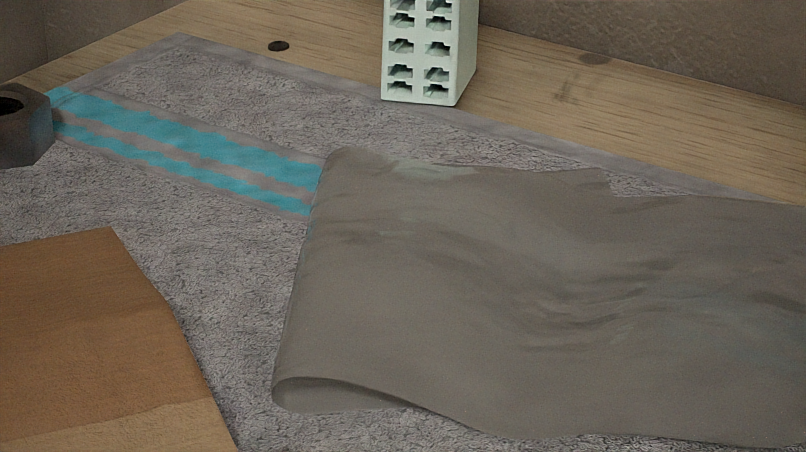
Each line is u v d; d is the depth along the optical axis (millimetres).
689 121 727
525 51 784
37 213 674
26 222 669
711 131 719
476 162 695
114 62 778
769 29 735
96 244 643
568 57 778
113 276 619
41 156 708
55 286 615
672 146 710
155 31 813
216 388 579
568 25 787
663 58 767
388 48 728
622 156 696
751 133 717
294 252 645
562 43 792
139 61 778
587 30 783
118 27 938
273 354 594
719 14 745
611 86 754
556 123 729
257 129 723
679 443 547
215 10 830
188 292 626
